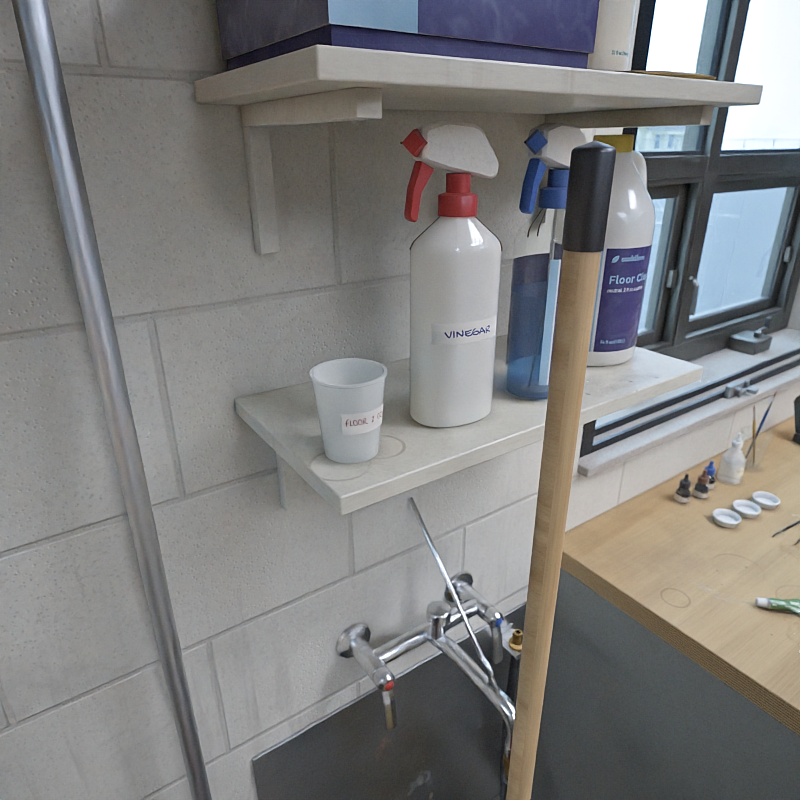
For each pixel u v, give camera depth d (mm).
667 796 968
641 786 1013
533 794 1300
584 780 1139
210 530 662
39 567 568
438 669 997
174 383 584
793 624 878
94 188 491
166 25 483
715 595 935
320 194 606
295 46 391
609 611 981
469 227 495
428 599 928
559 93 440
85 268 455
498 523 968
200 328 581
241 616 728
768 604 900
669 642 892
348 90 382
